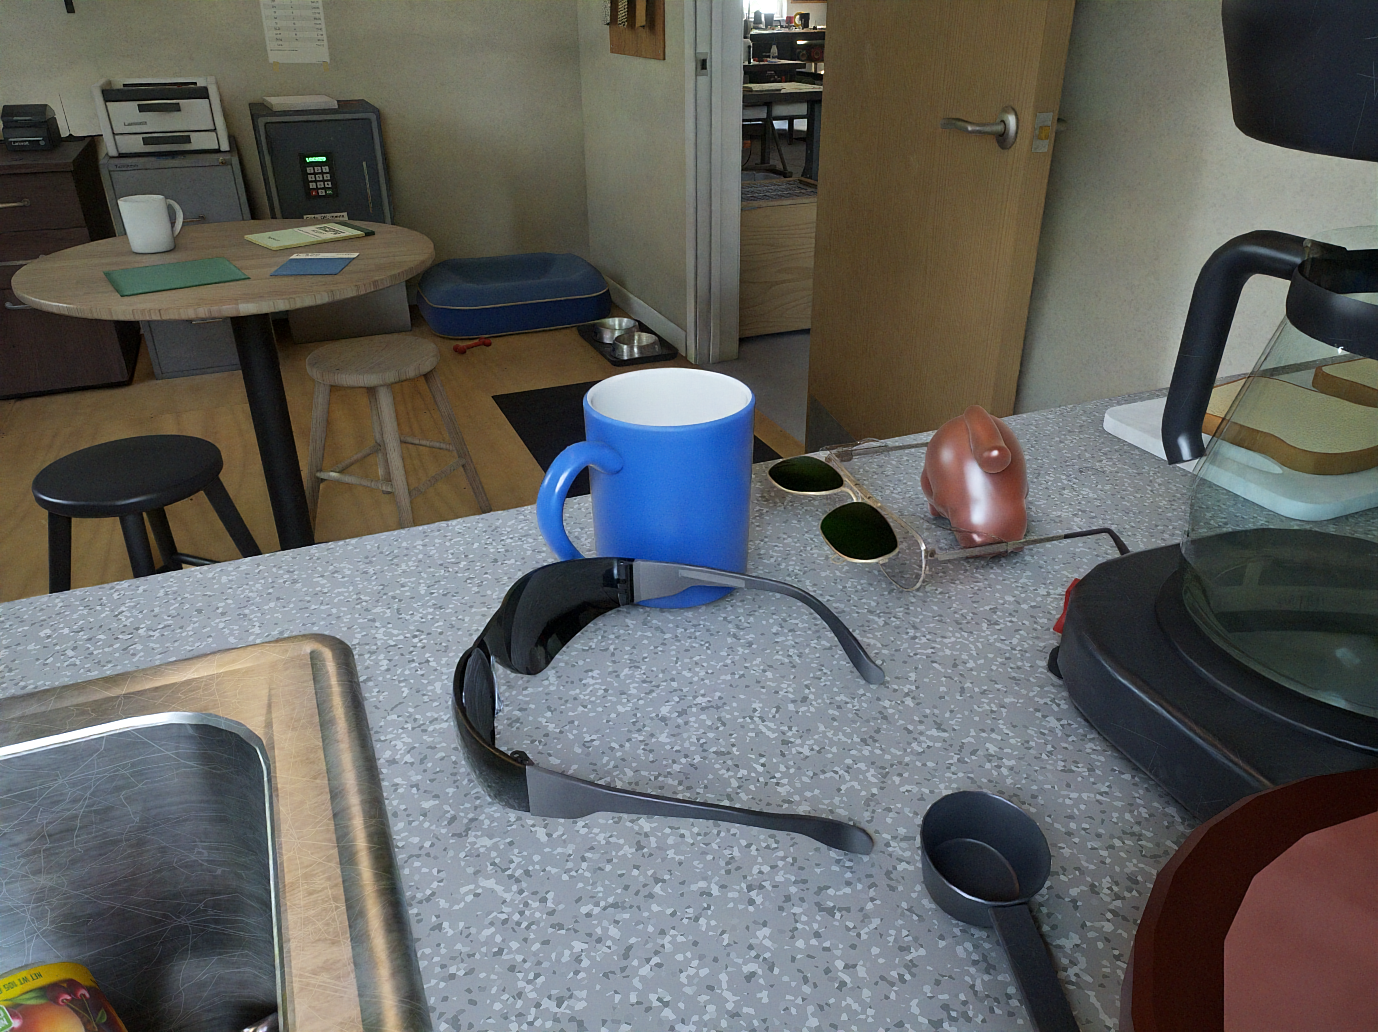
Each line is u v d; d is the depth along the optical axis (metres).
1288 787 0.157
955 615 0.474
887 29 1.985
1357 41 0.258
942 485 0.519
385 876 0.331
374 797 0.364
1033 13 1.498
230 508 1.837
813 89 4.922
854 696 0.420
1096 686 0.385
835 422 2.503
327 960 0.304
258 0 3.668
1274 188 1.452
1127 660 0.377
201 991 0.460
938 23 1.782
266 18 3.699
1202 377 0.426
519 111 4.172
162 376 3.479
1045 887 0.330
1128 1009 0.127
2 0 3.396
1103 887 0.330
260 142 3.493
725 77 3.201
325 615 0.478
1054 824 0.355
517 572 0.512
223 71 3.715
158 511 1.927
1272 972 0.128
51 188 3.084
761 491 0.594
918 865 0.338
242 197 3.345
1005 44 1.580
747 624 0.468
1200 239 1.580
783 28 9.448
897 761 0.384
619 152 3.941
